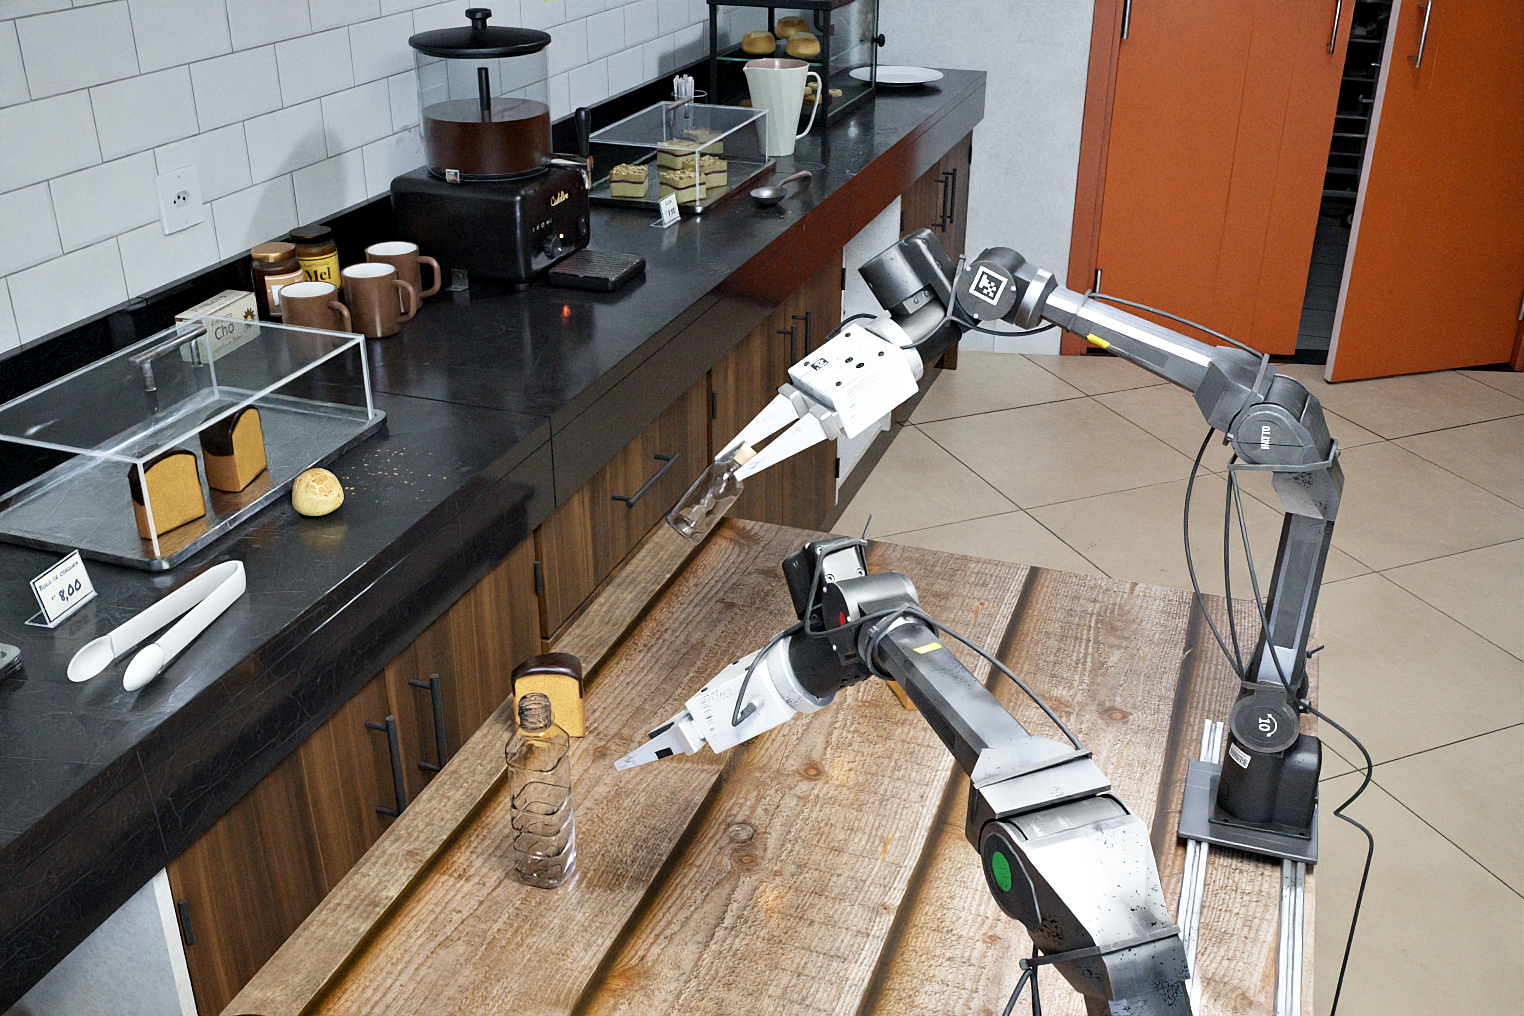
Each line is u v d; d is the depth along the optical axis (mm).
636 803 1502
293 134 2372
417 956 1305
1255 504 3818
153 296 2096
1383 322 4528
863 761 1568
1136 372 4671
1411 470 4013
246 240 2303
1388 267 4445
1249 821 1430
